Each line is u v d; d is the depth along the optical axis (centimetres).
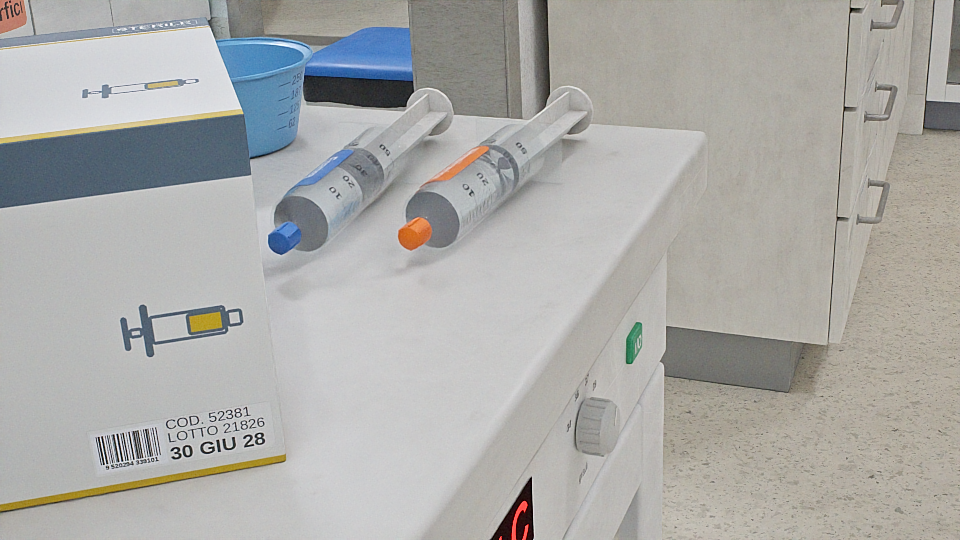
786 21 196.5
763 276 214.9
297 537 37.2
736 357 224.0
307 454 41.5
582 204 61.9
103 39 46.7
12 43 46.9
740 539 183.8
